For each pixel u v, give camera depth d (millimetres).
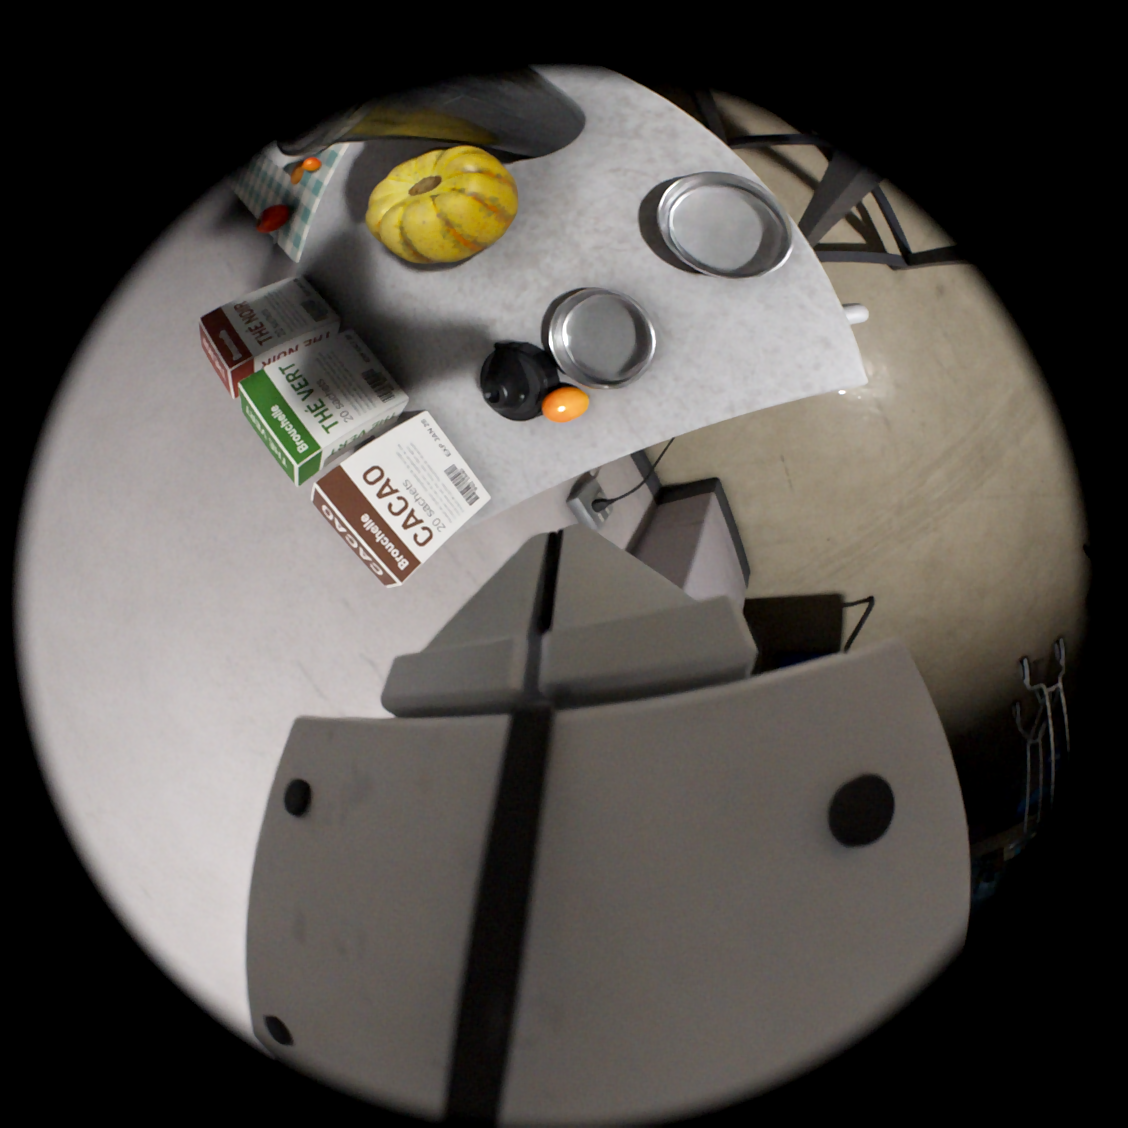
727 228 71
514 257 135
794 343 108
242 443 283
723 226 71
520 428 262
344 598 408
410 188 55
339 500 234
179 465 209
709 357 145
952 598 576
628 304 139
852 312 90
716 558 853
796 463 756
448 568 531
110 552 127
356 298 192
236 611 292
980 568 420
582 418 227
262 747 294
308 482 366
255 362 168
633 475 976
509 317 178
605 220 95
